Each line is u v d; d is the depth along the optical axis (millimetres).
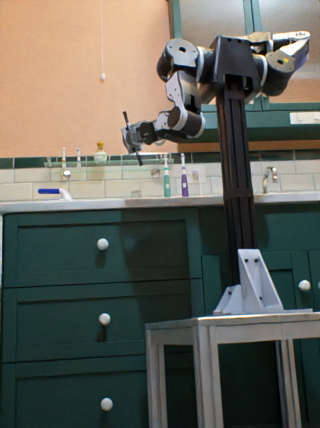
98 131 2221
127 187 2162
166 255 1600
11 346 1498
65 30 2322
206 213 1653
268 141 2266
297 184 2219
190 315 1563
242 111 1423
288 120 2117
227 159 1393
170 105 2273
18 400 1473
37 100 2234
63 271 1567
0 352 1511
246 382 1529
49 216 1595
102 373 1506
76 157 2174
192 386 1515
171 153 2208
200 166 2200
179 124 1273
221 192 2186
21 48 2286
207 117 2095
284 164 2236
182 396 1507
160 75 1422
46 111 2226
